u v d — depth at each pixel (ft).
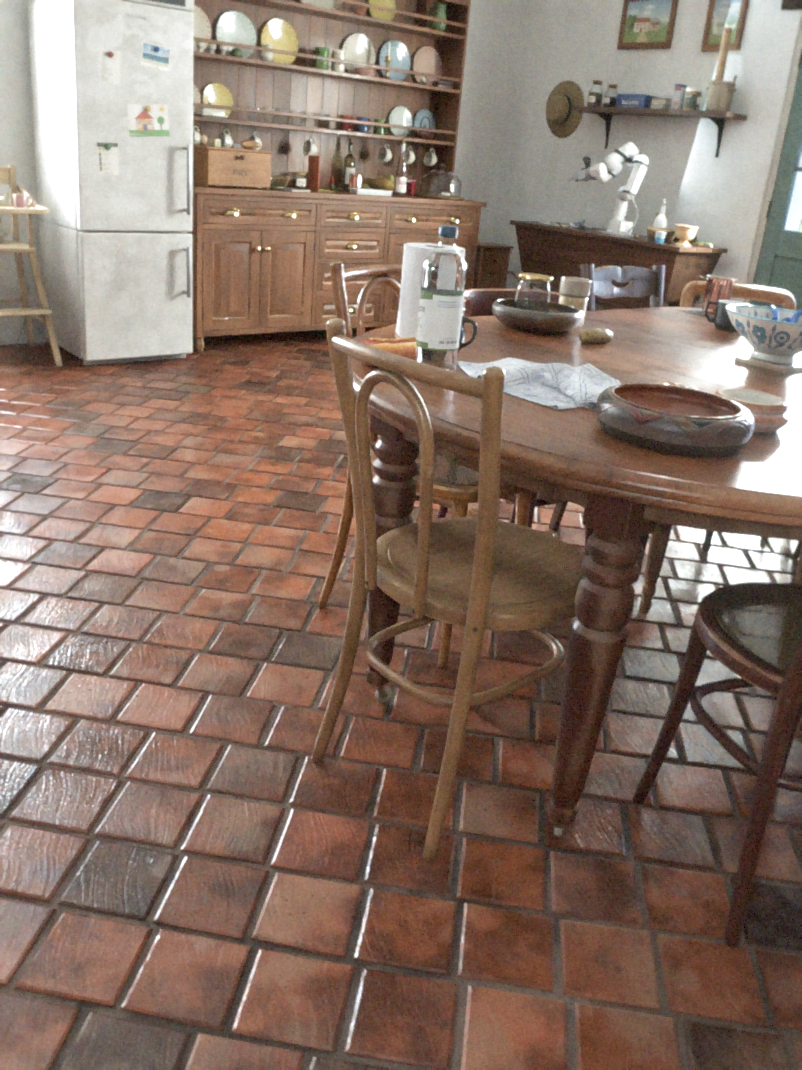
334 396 14.627
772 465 4.364
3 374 14.246
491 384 3.998
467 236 19.793
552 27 20.262
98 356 15.010
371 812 5.521
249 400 13.996
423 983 4.372
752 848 4.605
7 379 13.984
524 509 7.397
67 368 14.914
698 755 6.319
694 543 10.074
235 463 11.216
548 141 20.988
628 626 8.059
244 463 11.242
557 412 4.946
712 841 5.519
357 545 5.372
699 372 6.356
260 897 4.812
